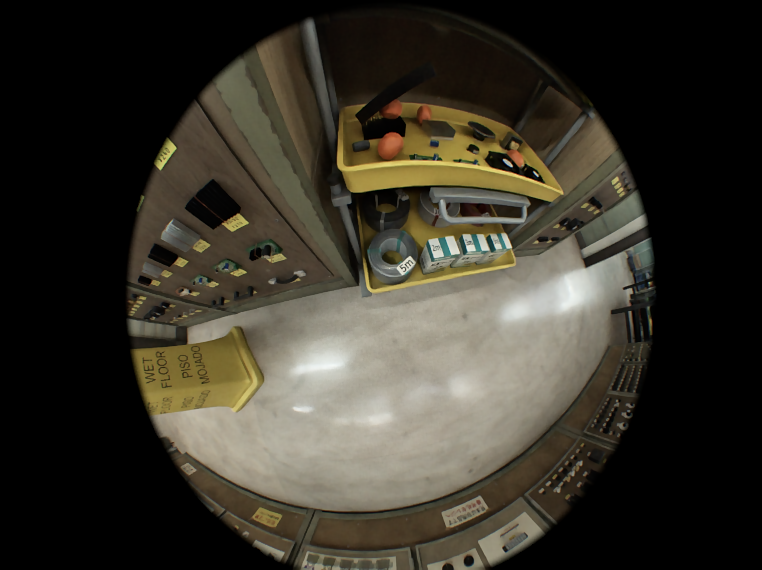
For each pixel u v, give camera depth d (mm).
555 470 207
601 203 178
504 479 335
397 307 571
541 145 240
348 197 223
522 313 584
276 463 385
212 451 315
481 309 581
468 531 177
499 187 231
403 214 464
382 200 522
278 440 420
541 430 441
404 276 422
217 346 366
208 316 446
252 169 107
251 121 58
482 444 448
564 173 210
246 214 154
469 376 519
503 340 554
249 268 277
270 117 66
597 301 637
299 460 406
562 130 145
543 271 646
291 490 351
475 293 595
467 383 513
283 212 188
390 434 463
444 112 272
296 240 254
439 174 204
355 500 371
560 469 193
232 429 393
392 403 492
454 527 216
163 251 85
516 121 275
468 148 258
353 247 393
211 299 329
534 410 474
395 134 183
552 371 518
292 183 141
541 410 471
